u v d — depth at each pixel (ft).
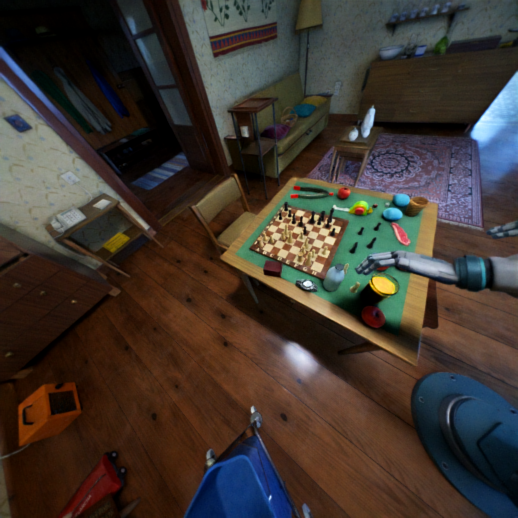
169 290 5.318
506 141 7.396
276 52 8.803
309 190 3.370
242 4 6.483
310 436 3.019
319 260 2.331
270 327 4.220
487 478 2.266
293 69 10.444
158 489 2.909
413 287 1.978
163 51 5.800
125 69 10.402
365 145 5.577
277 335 4.087
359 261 2.280
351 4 8.083
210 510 2.262
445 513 2.390
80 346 4.647
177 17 5.067
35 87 3.643
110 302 5.373
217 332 4.335
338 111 11.319
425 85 7.799
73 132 4.306
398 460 2.723
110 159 10.660
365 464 2.747
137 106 11.521
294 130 7.832
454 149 7.573
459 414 2.621
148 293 5.366
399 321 1.790
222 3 5.918
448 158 7.244
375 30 8.246
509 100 9.683
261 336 4.126
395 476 2.636
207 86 6.596
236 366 3.827
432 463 2.658
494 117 8.783
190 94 6.583
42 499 3.038
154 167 11.418
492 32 6.796
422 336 3.655
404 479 2.607
